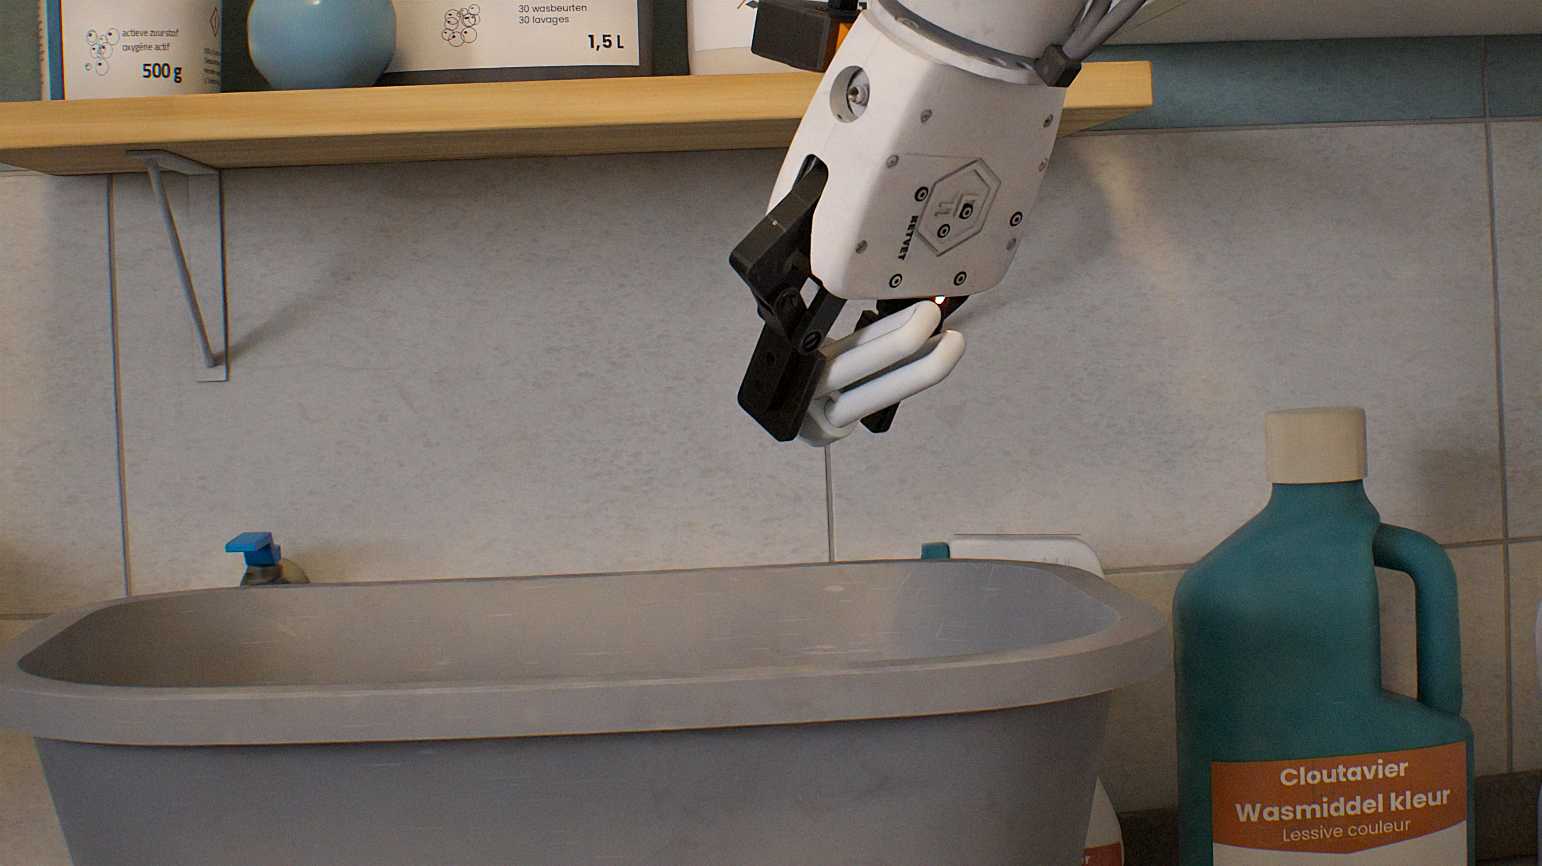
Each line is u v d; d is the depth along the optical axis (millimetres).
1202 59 1403
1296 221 1406
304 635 1093
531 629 1107
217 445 1320
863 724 838
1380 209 1413
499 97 1119
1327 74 1413
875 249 899
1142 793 1378
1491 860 1391
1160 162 1397
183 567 1314
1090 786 904
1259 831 1216
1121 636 867
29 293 1309
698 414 1356
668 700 810
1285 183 1406
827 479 1365
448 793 821
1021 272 1384
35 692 800
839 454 1365
